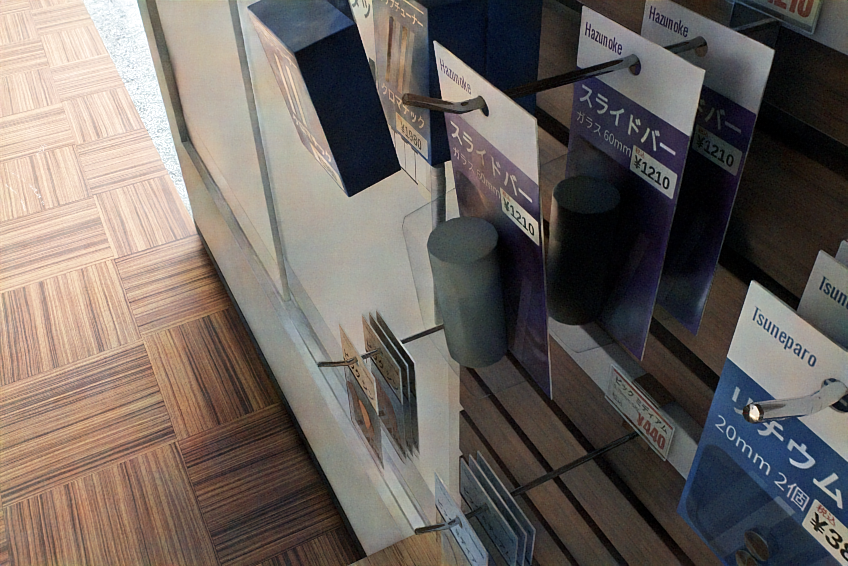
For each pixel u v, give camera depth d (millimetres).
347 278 1307
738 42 273
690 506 221
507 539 425
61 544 1856
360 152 389
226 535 1865
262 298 1908
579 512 616
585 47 301
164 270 2645
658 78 270
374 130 385
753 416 143
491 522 440
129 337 2399
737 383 187
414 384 527
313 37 346
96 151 3268
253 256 1942
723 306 385
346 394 1587
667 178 283
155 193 3009
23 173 3153
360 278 1234
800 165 316
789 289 342
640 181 297
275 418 2138
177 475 2002
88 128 3423
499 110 247
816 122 302
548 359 303
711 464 206
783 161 323
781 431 178
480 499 445
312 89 355
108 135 3369
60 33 4263
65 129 3424
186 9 1723
